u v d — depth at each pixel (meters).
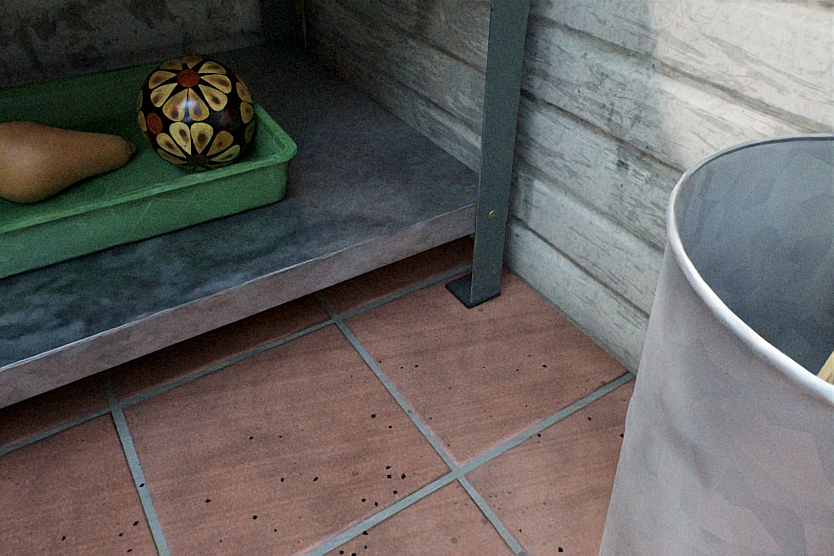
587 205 0.538
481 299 0.629
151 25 0.805
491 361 0.571
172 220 0.505
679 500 0.222
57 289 0.459
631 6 0.432
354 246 0.506
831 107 0.345
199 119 0.522
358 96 0.735
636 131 0.463
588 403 0.536
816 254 0.286
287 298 0.497
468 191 0.570
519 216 0.623
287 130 0.664
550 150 0.552
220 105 0.529
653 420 0.231
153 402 0.533
